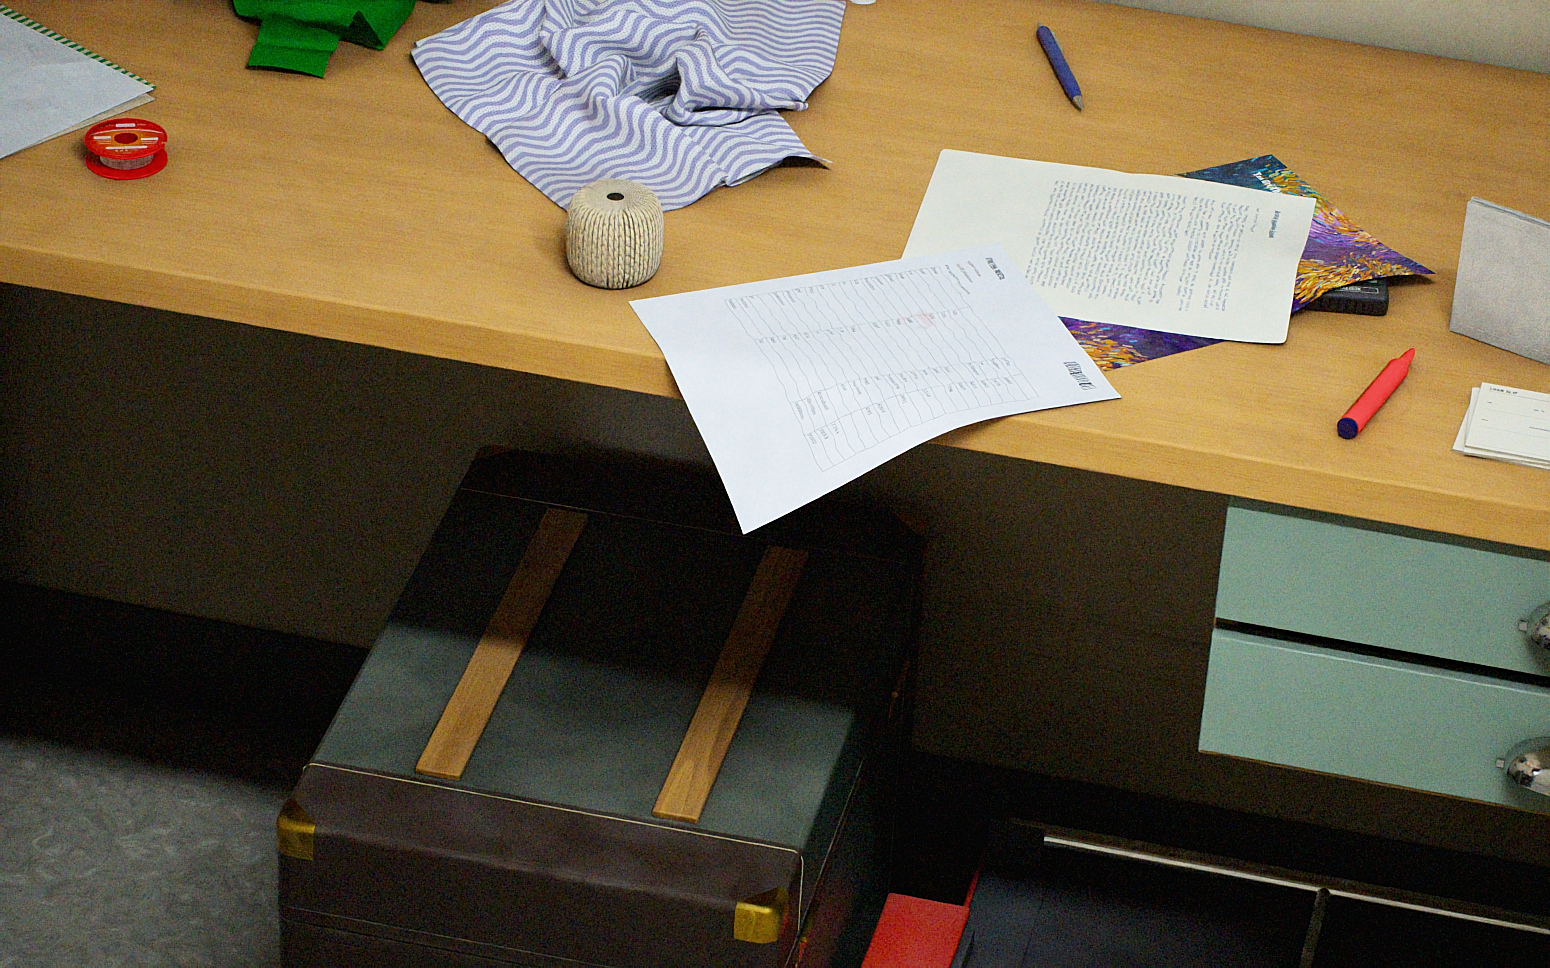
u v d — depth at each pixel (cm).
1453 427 310.2
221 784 412.2
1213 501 383.5
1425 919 381.0
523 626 366.1
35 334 404.4
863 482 391.1
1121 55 353.6
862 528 381.3
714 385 311.7
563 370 315.6
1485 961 380.3
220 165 332.4
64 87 340.6
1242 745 319.5
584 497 383.2
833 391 310.7
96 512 413.3
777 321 317.4
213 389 402.8
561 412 395.0
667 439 393.8
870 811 377.1
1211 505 383.7
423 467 401.7
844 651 366.3
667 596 371.6
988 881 386.7
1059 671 396.5
